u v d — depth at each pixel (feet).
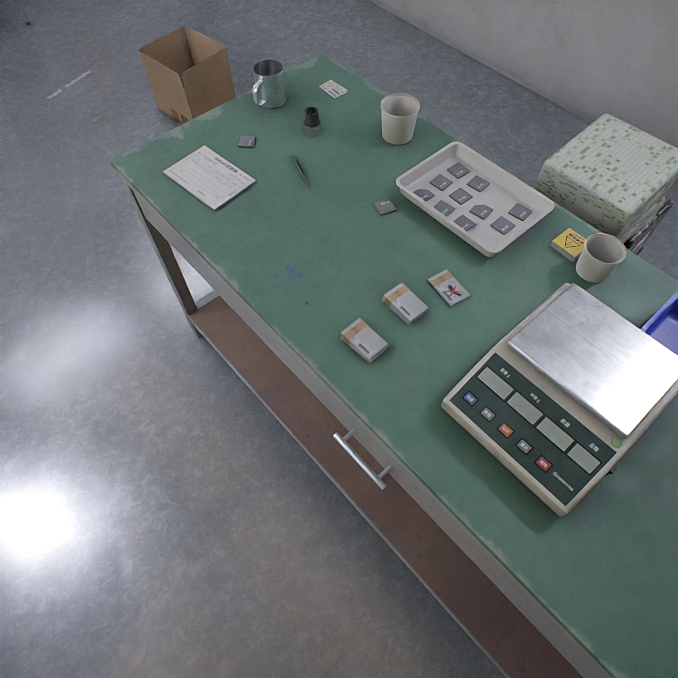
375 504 4.799
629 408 2.646
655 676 2.336
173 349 6.294
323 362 3.193
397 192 3.970
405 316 3.307
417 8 9.808
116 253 7.101
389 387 3.101
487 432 2.796
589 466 2.610
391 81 9.153
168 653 4.637
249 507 5.304
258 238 3.731
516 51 8.780
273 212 3.866
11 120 8.637
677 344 3.231
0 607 4.838
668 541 2.637
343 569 4.992
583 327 2.905
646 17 7.041
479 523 2.688
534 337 2.872
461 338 3.279
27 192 7.737
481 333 3.297
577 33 7.851
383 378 3.133
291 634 4.710
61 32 10.056
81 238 7.249
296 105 4.545
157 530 5.191
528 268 3.572
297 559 5.042
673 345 3.228
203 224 3.806
